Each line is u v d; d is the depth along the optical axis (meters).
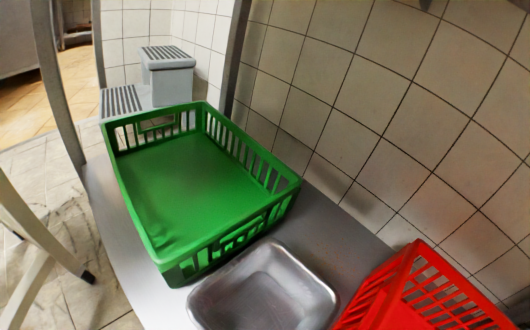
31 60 0.902
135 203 0.380
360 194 0.553
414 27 0.307
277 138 0.694
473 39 0.239
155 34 0.882
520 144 0.237
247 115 0.753
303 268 0.285
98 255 0.468
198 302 0.225
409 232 0.481
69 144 0.360
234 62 0.608
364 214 0.566
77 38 2.308
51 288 0.335
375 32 0.366
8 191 0.168
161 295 0.279
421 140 0.391
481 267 0.349
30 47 0.838
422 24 0.294
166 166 0.482
